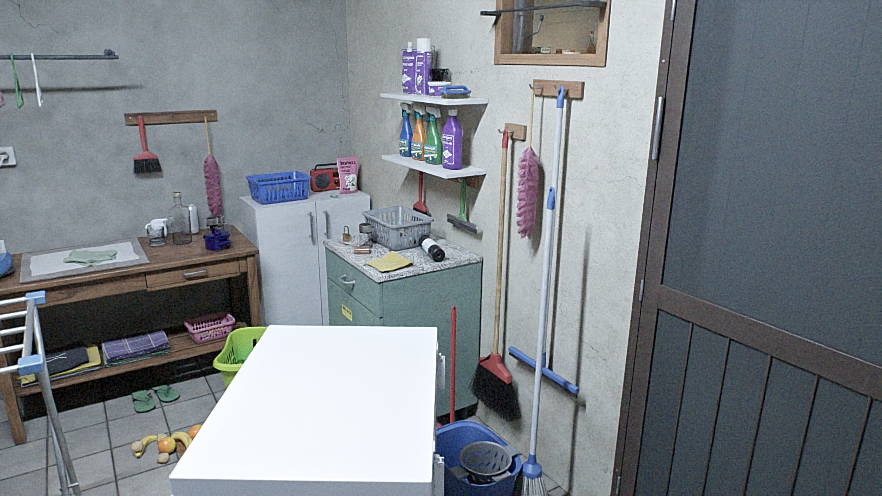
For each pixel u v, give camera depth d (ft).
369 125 11.439
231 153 11.090
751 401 5.370
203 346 10.367
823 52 4.425
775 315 5.565
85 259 9.087
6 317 5.348
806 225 4.724
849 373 4.582
